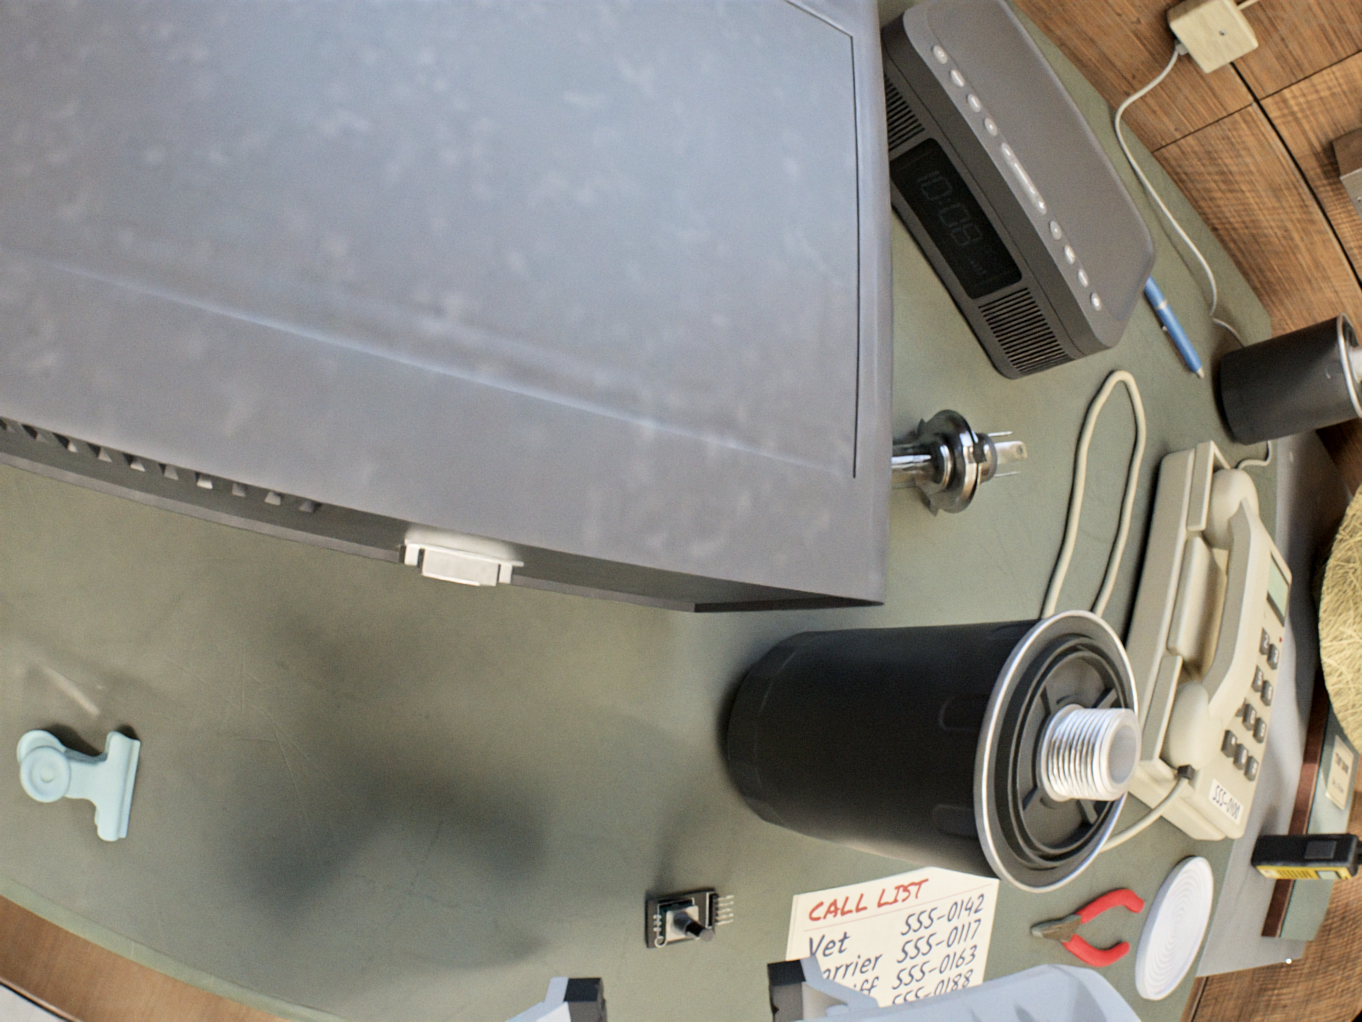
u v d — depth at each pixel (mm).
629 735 261
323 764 215
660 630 275
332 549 226
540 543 155
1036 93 369
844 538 188
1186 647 366
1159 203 532
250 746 206
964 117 324
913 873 300
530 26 183
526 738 245
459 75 171
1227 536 398
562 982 196
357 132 157
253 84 149
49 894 163
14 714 175
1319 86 460
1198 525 398
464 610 247
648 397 174
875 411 202
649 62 197
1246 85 511
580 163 180
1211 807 357
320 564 230
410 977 206
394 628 236
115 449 123
